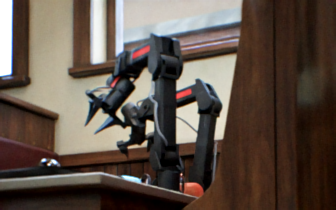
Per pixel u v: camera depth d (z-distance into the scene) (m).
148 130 2.496
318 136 1.205
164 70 1.621
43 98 2.736
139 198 1.448
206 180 2.012
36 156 2.448
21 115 2.465
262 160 1.061
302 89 1.093
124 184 1.309
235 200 1.075
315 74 1.201
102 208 1.295
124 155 2.507
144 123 2.165
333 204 1.320
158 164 1.583
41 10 2.783
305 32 1.132
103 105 1.837
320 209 1.193
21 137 2.458
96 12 2.684
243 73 1.091
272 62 1.070
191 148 2.382
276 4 1.077
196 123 2.407
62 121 2.681
